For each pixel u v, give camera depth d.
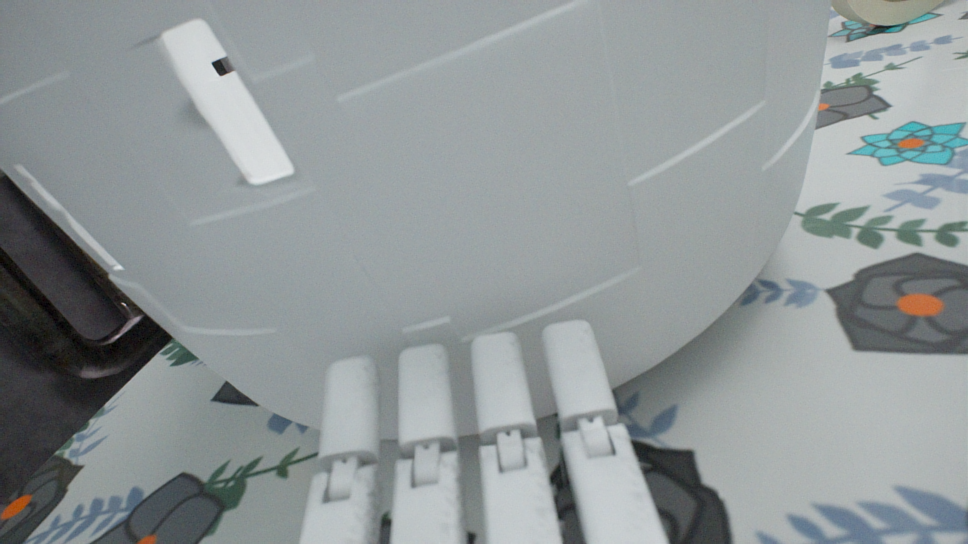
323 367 0.181
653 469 0.207
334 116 0.126
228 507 0.265
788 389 0.216
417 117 0.127
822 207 0.304
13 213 1.107
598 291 0.167
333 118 0.126
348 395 0.147
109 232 0.165
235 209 0.143
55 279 1.157
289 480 0.266
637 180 0.152
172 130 0.131
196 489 0.284
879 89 0.393
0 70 0.134
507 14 0.121
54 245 1.165
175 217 0.149
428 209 0.141
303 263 0.150
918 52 0.421
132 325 1.171
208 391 0.359
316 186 0.136
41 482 0.337
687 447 0.210
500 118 0.131
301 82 0.121
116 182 0.146
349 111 0.125
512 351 0.151
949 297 0.227
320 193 0.137
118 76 0.125
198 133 0.131
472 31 0.121
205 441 0.315
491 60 0.123
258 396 0.219
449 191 0.139
